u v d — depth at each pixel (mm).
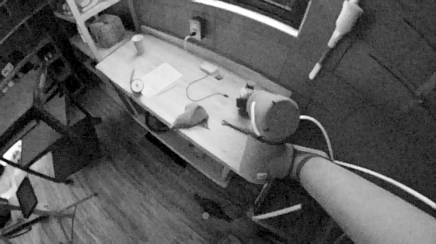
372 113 542
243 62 867
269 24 608
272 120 355
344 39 440
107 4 807
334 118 726
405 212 86
